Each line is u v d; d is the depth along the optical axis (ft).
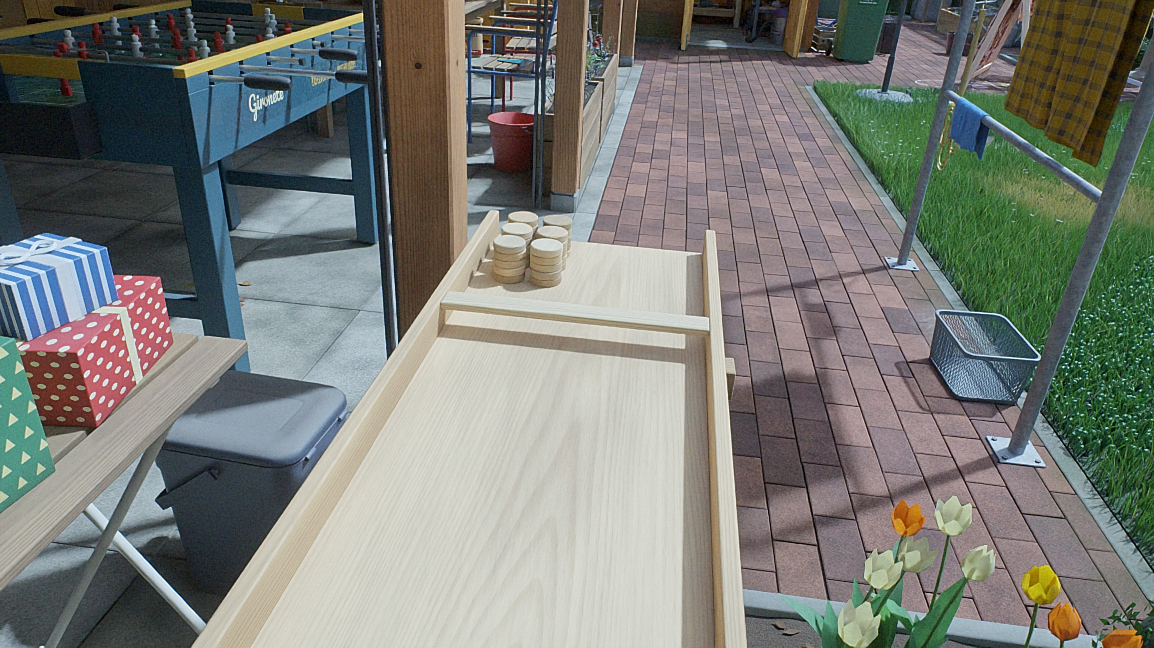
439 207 5.042
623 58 24.085
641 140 16.448
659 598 2.313
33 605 5.143
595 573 2.388
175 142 6.327
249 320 8.706
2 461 2.523
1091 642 5.133
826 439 7.236
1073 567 5.924
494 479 2.756
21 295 2.806
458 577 2.347
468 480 2.745
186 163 6.398
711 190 13.680
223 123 6.649
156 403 3.133
